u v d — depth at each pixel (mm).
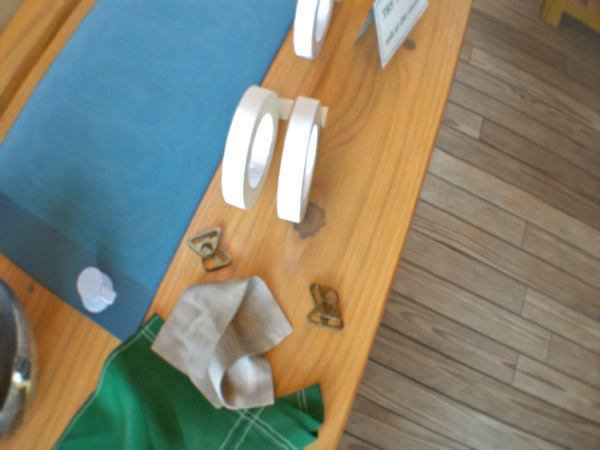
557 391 1182
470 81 1586
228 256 473
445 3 611
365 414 1183
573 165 1458
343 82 557
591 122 1528
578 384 1184
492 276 1318
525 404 1175
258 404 408
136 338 437
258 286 457
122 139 523
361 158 517
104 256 473
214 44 574
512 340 1245
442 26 593
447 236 1367
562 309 1272
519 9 1736
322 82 557
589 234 1361
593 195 1414
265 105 440
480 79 1590
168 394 416
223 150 519
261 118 438
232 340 422
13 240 481
